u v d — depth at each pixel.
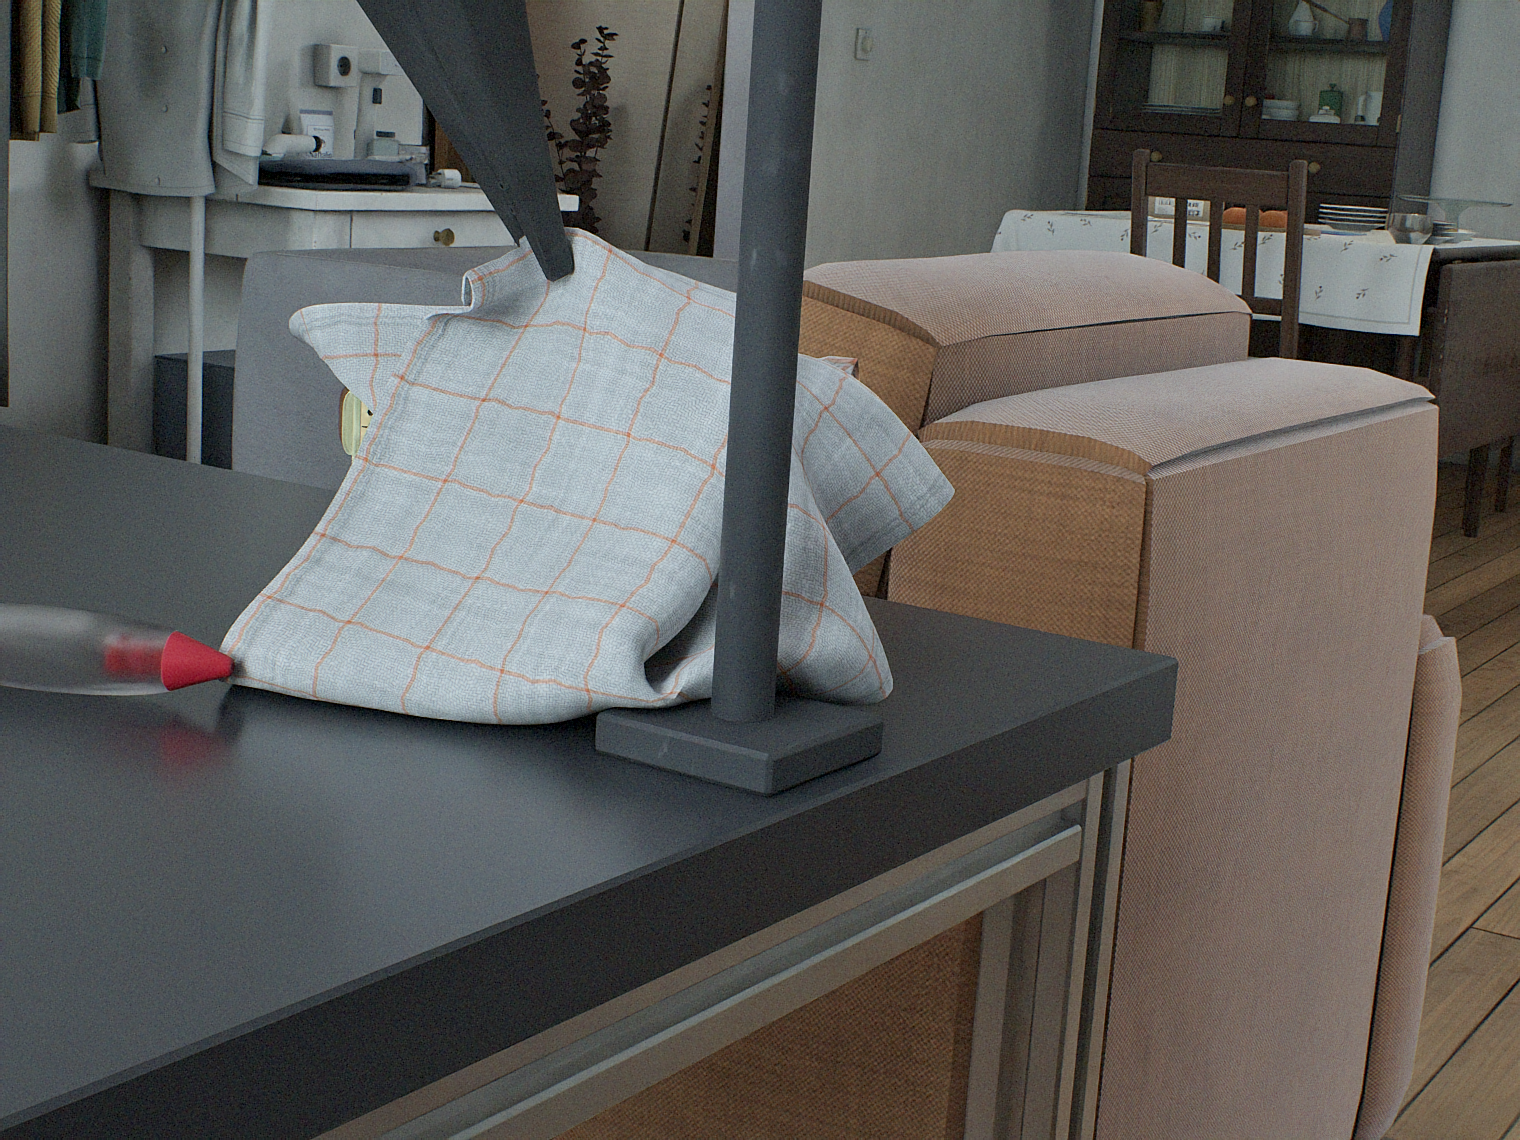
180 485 1.007
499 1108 0.529
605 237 7.189
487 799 0.585
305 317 0.720
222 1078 0.432
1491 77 6.980
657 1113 1.116
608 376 0.679
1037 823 0.767
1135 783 1.114
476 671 0.642
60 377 4.144
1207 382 1.302
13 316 4.032
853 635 0.672
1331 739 1.358
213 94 3.770
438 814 0.570
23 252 4.028
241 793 0.577
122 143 3.873
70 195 4.097
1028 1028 0.811
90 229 4.148
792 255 0.608
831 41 6.239
